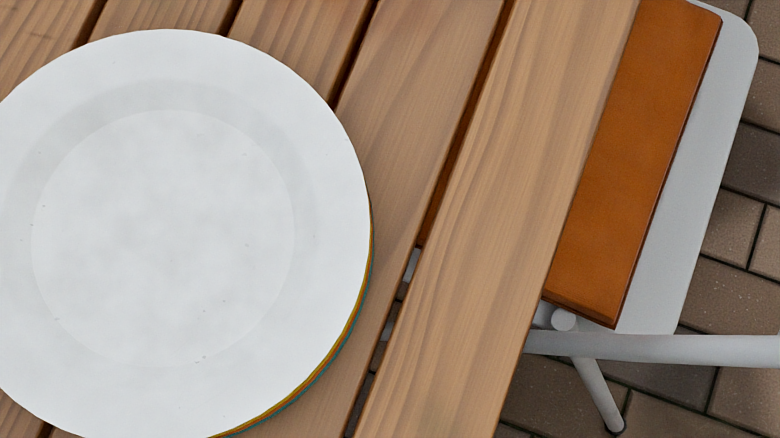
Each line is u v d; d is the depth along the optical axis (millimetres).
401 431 619
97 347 605
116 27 684
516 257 645
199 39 634
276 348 591
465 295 639
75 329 608
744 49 987
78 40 685
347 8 687
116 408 582
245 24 684
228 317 611
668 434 1346
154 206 627
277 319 602
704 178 955
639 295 928
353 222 608
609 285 888
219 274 617
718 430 1347
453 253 646
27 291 607
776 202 1422
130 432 577
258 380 586
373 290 640
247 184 631
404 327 635
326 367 609
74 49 631
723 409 1353
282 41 681
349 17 685
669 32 938
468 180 658
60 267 617
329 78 675
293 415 622
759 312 1385
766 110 1455
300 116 624
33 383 584
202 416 580
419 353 631
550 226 650
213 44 634
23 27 684
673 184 954
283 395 582
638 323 922
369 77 675
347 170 615
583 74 675
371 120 668
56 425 576
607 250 895
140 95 635
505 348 631
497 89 673
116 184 630
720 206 1421
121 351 605
